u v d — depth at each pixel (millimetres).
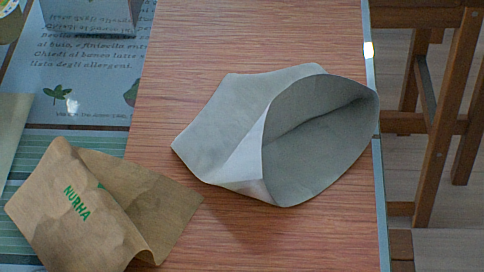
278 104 698
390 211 1908
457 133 1897
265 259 650
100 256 611
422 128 1891
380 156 739
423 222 1928
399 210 1905
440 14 1441
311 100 732
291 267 644
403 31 2472
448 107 1621
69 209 636
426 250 1904
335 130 745
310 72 779
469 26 1457
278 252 655
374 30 2477
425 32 1879
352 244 659
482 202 2002
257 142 660
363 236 664
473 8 1425
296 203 682
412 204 1902
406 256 1030
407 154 2118
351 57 820
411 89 2024
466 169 1985
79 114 783
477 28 1460
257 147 659
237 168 666
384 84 2307
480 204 1997
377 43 2434
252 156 659
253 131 668
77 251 621
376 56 2392
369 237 664
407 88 2021
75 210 632
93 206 628
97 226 618
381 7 1429
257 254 654
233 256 653
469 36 1475
